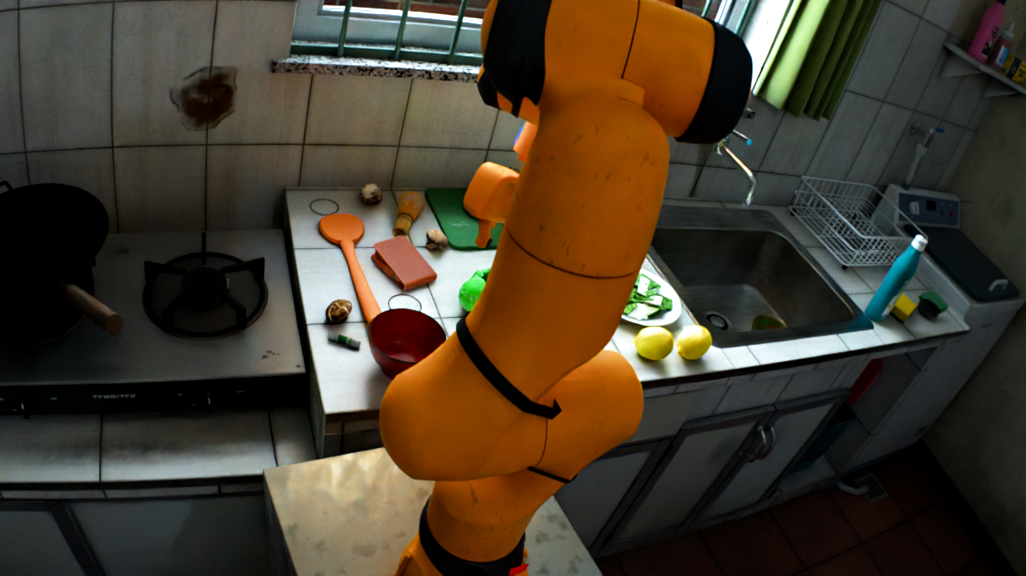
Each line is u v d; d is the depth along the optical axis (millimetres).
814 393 1607
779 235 1799
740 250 1796
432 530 713
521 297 505
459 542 686
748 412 1487
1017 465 2015
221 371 989
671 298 1378
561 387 601
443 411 544
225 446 995
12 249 940
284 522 813
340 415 954
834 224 1821
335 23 1261
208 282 1087
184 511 1010
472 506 660
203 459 962
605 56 474
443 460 551
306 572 768
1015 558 1966
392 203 1400
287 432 1058
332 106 1270
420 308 1175
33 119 998
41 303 840
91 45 972
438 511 689
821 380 1574
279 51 1150
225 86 1148
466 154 1465
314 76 1213
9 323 893
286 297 1160
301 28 1238
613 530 1633
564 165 452
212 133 1199
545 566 876
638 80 483
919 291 1812
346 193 1384
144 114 1109
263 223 1379
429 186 1484
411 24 1326
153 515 988
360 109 1298
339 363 1024
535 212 474
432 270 1234
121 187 1180
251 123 1221
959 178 2261
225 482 960
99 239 965
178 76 1093
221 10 1049
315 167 1344
